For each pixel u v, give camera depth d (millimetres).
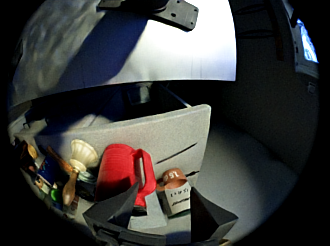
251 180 301
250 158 459
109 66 153
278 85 354
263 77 482
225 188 341
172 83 1040
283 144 285
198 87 1144
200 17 158
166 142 223
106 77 158
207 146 719
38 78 98
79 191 206
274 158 322
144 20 140
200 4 145
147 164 138
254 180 287
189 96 1153
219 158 574
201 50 183
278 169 219
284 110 315
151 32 152
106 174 111
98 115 348
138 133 198
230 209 198
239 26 526
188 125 222
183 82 1077
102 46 138
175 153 243
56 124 232
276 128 382
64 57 117
